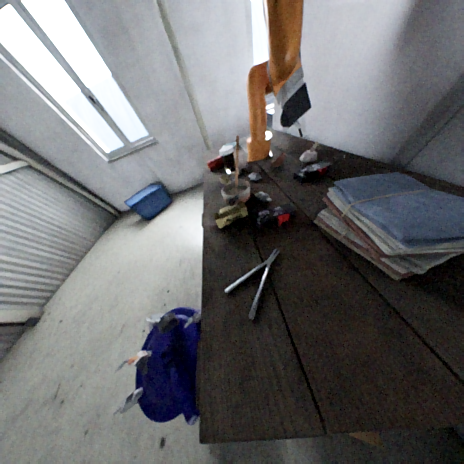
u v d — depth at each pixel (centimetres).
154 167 186.2
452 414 10.5
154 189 177.5
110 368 74.9
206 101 139.7
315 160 43.4
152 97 131.3
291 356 15.2
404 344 13.4
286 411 12.8
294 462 41.8
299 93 30.8
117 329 89.6
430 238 12.2
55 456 57.9
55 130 139.7
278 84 31.6
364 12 32.4
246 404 13.8
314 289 19.0
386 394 11.9
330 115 49.1
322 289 18.7
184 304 87.7
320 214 24.1
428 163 29.2
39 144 146.9
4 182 125.5
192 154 180.1
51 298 132.8
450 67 23.6
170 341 41.5
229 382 15.2
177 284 100.0
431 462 36.3
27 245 128.6
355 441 41.2
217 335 18.6
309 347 15.2
